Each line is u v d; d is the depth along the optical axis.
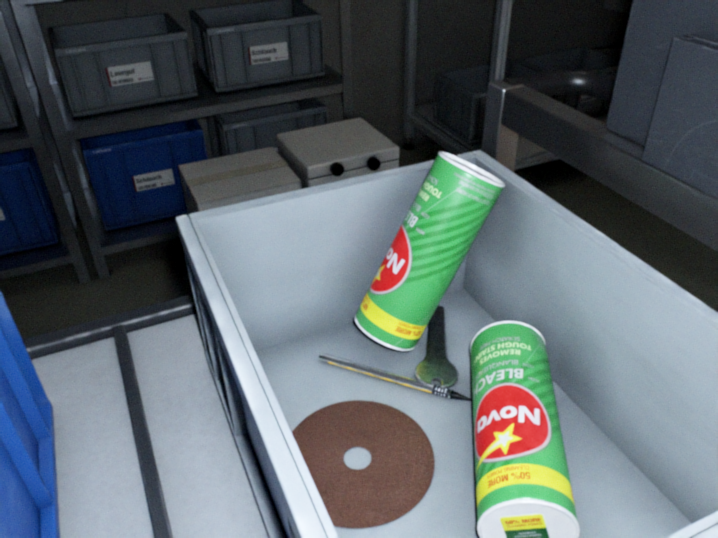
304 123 2.354
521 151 2.541
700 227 0.485
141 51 1.985
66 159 1.958
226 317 0.411
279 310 0.601
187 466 0.520
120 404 0.578
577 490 0.479
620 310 0.468
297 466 0.314
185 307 0.678
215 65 2.106
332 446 0.517
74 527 0.476
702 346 0.405
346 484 0.487
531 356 0.509
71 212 2.371
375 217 0.589
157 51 2.006
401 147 3.073
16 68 1.771
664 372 0.442
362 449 0.515
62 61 1.902
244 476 0.510
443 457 0.507
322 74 2.266
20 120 1.996
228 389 0.488
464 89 2.520
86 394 0.589
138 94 2.048
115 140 2.364
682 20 0.474
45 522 0.458
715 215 0.471
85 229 2.101
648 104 0.523
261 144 2.324
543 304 0.558
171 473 0.514
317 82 2.235
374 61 2.780
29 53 1.766
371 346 0.617
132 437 0.546
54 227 2.233
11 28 2.140
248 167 2.039
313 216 0.560
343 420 0.539
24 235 2.129
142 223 2.292
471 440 0.520
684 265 2.208
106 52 1.942
